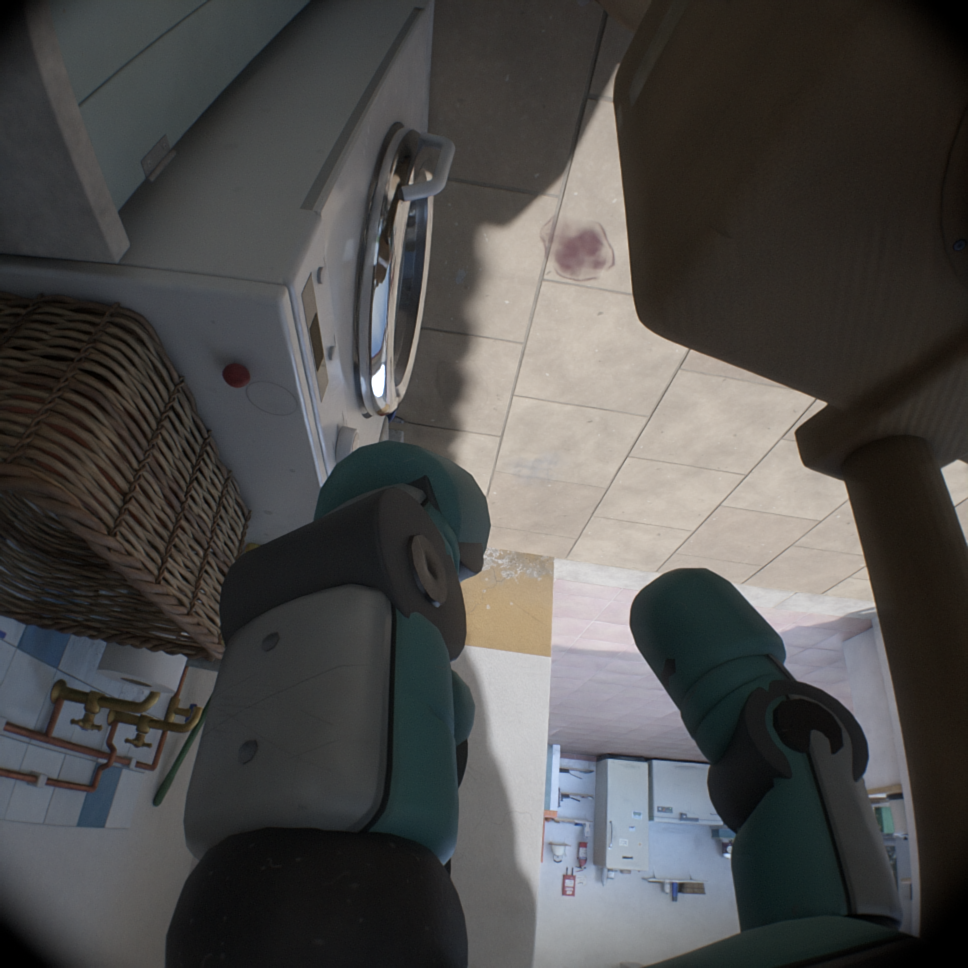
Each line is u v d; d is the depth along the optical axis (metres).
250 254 0.474
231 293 0.449
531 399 1.803
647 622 0.124
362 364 0.774
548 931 7.074
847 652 3.277
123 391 0.450
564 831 7.787
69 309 0.462
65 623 0.706
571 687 4.874
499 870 2.026
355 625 0.055
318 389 0.595
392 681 0.053
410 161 0.733
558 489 2.231
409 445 0.093
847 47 0.160
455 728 0.131
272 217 0.505
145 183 0.518
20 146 0.334
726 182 0.212
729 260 0.232
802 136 0.187
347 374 0.742
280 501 0.736
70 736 1.130
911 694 0.240
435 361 1.706
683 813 7.478
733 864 0.087
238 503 0.735
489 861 2.040
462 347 1.645
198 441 0.594
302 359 0.540
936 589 0.248
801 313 0.250
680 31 0.293
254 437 0.617
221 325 0.478
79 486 0.399
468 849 2.055
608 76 1.007
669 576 0.127
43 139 0.330
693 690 0.109
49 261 0.449
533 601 2.620
